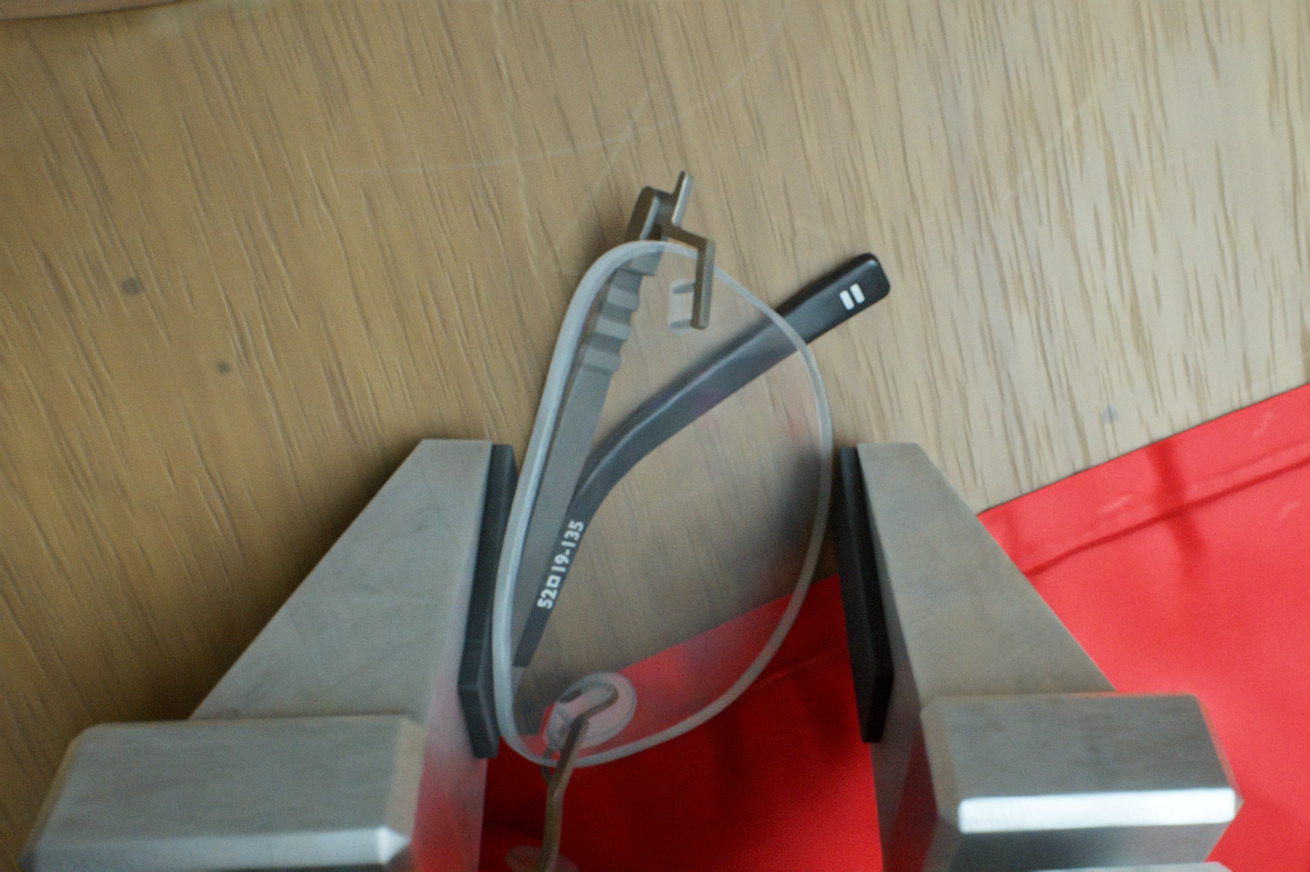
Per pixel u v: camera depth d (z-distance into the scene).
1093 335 0.137
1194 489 0.142
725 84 0.124
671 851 0.144
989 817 0.083
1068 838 0.085
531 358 0.128
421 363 0.127
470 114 0.122
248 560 0.129
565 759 0.111
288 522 0.129
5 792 0.131
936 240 0.132
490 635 0.105
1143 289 0.136
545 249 0.126
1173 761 0.087
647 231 0.115
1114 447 0.140
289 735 0.081
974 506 0.140
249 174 0.120
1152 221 0.135
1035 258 0.134
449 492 0.112
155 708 0.131
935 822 0.085
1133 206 0.134
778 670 0.140
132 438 0.124
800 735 0.143
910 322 0.133
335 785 0.078
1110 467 0.140
